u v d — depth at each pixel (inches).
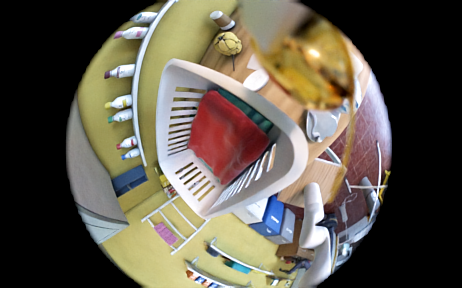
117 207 7.19
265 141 10.45
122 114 7.41
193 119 14.62
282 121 3.30
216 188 18.82
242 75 10.72
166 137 13.09
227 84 3.91
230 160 14.70
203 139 16.90
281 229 38.11
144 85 9.03
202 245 29.40
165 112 10.04
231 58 10.27
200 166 20.63
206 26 6.80
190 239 29.39
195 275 12.64
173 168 17.53
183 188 15.99
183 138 16.39
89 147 3.86
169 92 8.50
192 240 29.42
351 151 21.30
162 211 32.34
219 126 13.67
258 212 40.51
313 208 9.58
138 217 23.46
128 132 11.52
